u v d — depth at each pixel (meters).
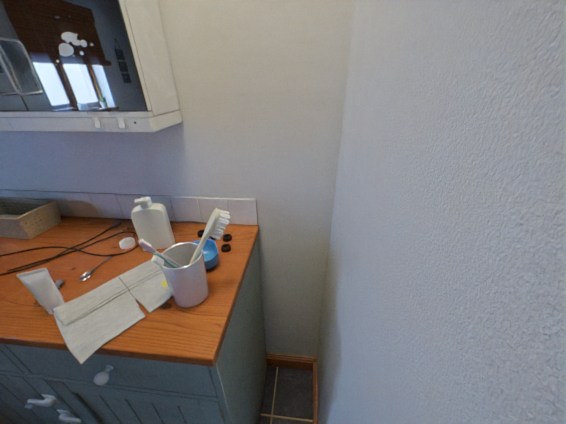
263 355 1.102
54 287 0.515
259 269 0.907
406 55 0.226
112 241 0.769
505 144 0.108
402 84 0.233
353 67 0.510
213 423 0.623
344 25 0.552
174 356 0.454
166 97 0.612
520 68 0.102
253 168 0.746
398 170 0.234
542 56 0.093
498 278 0.109
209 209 0.827
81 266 0.669
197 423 0.651
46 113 0.571
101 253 0.717
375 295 0.290
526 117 0.098
